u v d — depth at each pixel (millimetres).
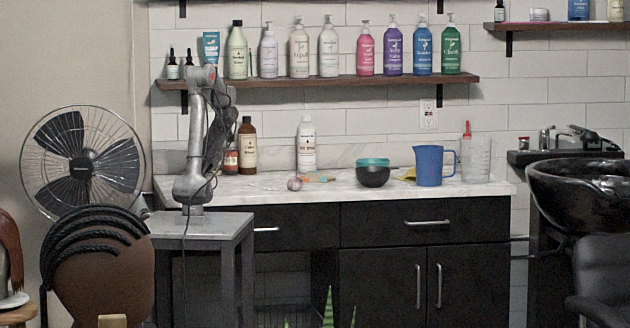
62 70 5257
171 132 5375
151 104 5340
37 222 5363
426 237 5094
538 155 5494
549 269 5585
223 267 4521
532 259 5634
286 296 5587
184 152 5383
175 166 5389
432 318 5164
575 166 5476
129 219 2509
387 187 5091
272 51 5267
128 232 2495
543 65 5560
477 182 5183
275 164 5451
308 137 5356
